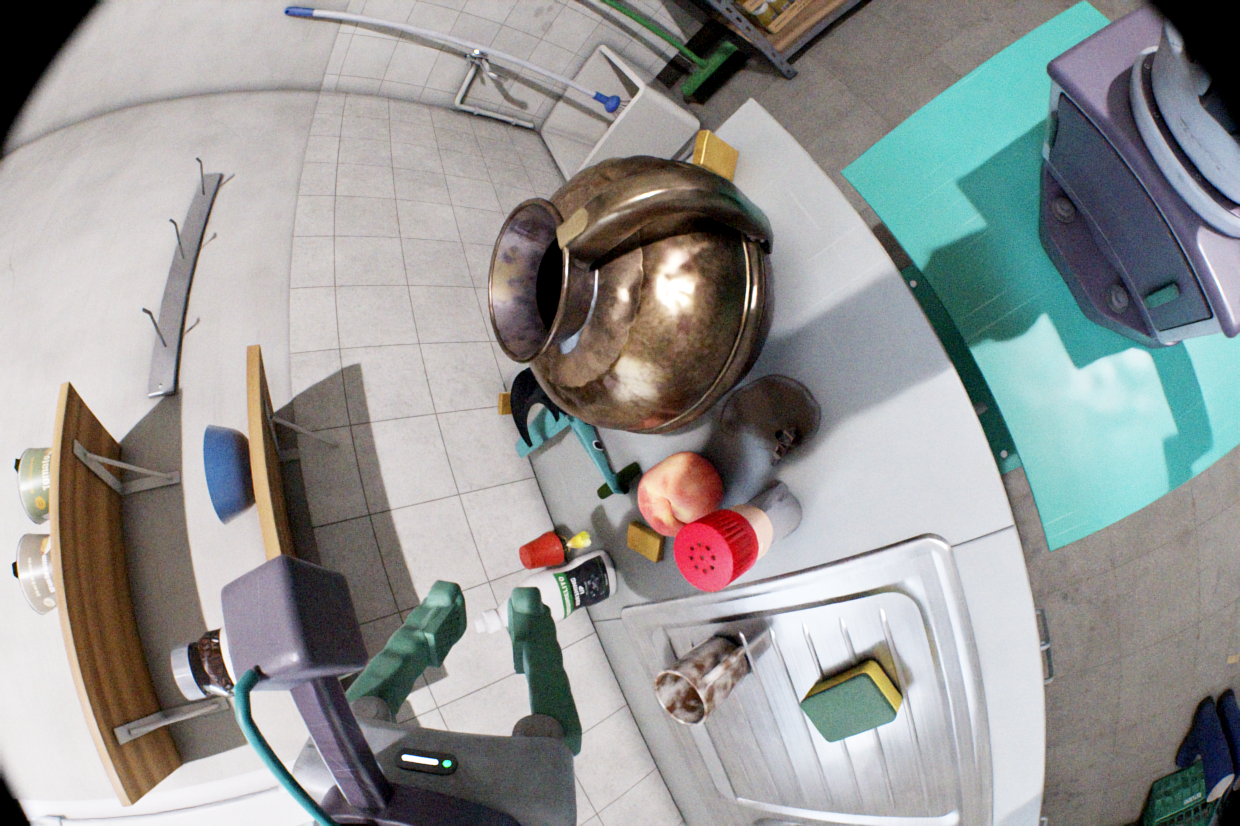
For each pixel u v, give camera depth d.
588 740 0.585
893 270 0.272
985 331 0.305
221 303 0.458
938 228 0.313
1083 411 0.237
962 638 0.263
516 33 0.832
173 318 0.383
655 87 0.969
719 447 0.436
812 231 0.314
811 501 0.367
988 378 0.312
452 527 0.604
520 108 1.144
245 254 0.504
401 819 0.062
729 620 0.465
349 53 0.643
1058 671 0.640
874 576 0.326
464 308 0.773
